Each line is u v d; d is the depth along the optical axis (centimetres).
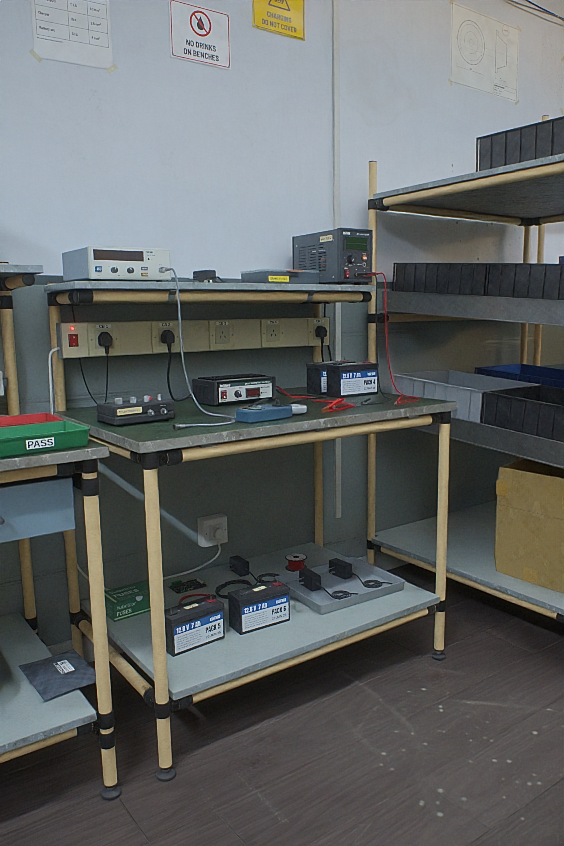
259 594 171.6
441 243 262.6
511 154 194.5
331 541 247.7
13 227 171.8
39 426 135.2
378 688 181.1
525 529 203.6
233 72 202.3
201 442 140.2
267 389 190.5
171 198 195.8
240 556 225.0
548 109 291.5
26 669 150.6
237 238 210.0
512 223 275.8
